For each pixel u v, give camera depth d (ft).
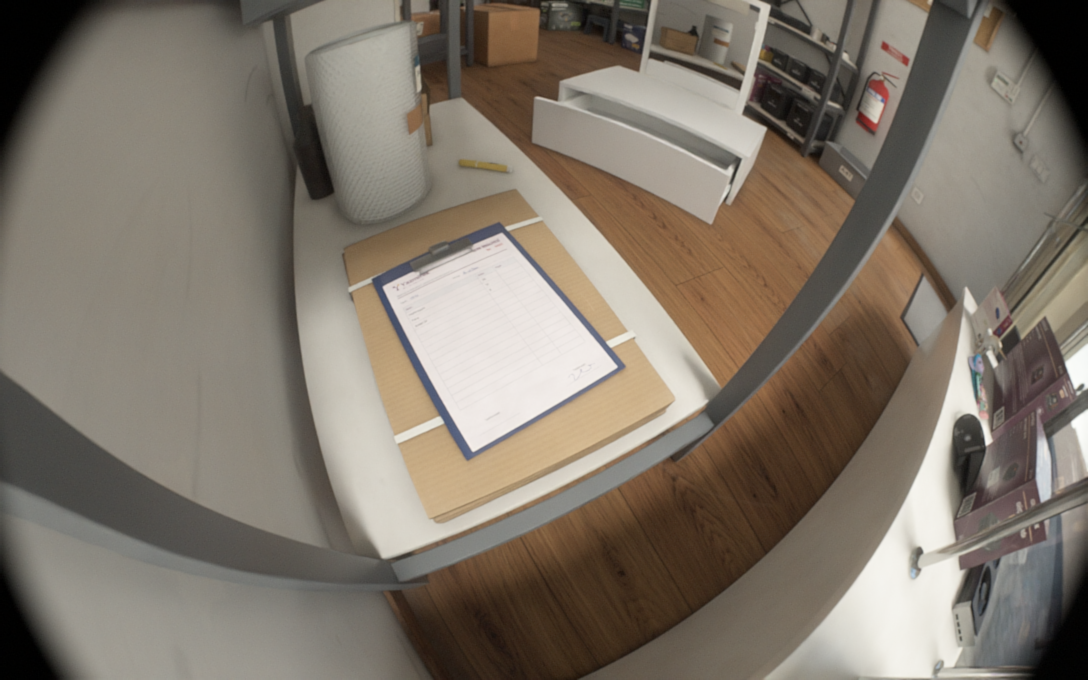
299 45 2.421
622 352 1.727
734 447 2.388
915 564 0.656
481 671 1.603
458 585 1.887
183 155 0.720
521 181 2.559
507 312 1.775
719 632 1.196
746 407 2.543
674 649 1.295
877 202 0.637
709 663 0.954
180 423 0.627
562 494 1.598
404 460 1.429
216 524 0.420
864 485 1.459
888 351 2.943
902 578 0.657
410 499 1.484
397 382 1.594
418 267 1.876
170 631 0.219
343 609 1.089
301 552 0.711
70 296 0.197
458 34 2.719
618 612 1.842
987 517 0.479
